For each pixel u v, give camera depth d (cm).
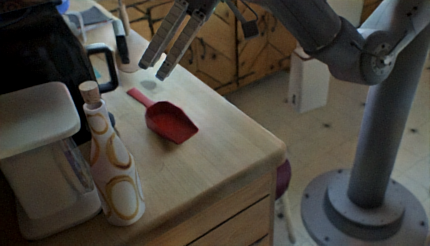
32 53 76.7
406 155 216.0
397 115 141.5
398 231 173.4
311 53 72.4
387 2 80.0
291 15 66.2
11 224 77.1
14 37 74.7
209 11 58.2
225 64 239.3
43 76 79.5
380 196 168.1
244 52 243.7
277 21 247.4
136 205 73.8
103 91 101.0
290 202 194.8
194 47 219.6
